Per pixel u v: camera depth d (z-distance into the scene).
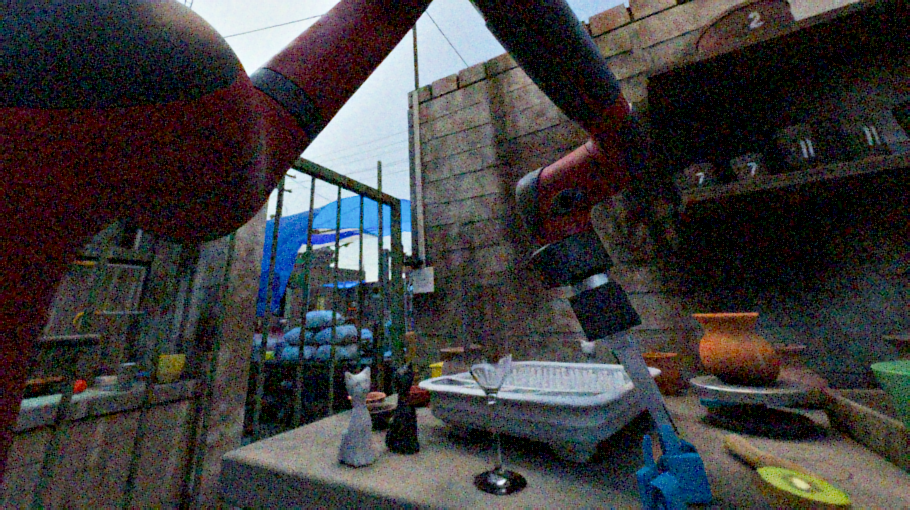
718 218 0.859
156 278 2.217
